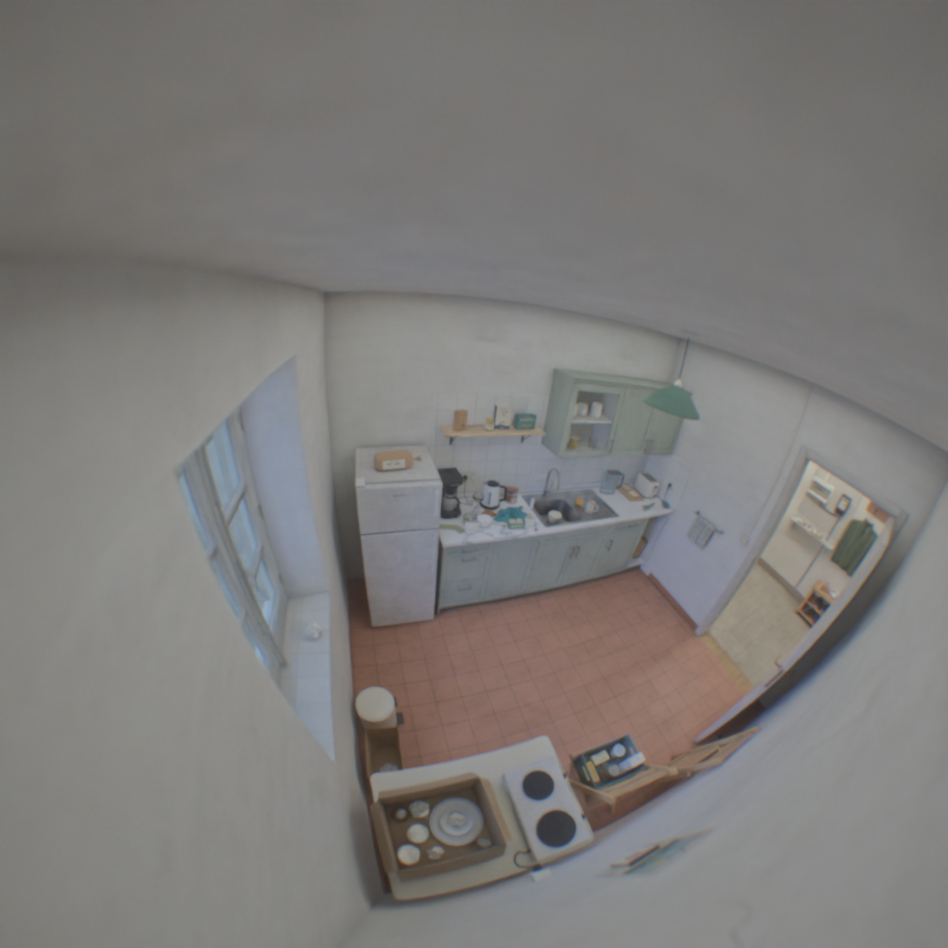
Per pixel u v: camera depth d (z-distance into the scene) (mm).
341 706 1480
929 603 267
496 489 2828
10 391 96
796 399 1722
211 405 474
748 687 2049
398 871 690
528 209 177
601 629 2837
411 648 2590
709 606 2602
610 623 2898
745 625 2717
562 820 928
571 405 2504
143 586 259
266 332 776
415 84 56
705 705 2000
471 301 2228
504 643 2698
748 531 2237
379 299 2069
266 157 92
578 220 181
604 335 2602
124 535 239
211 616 411
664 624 2852
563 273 455
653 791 1457
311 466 1561
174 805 170
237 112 54
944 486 618
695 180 80
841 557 2348
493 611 3015
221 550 921
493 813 886
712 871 196
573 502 3107
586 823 946
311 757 729
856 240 52
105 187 63
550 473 3173
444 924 380
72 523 165
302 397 1352
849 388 631
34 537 120
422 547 2380
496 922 338
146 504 286
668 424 2897
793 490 1837
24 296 90
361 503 2077
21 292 86
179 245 206
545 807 997
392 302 2101
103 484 212
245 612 1057
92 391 191
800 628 2523
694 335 1184
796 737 506
